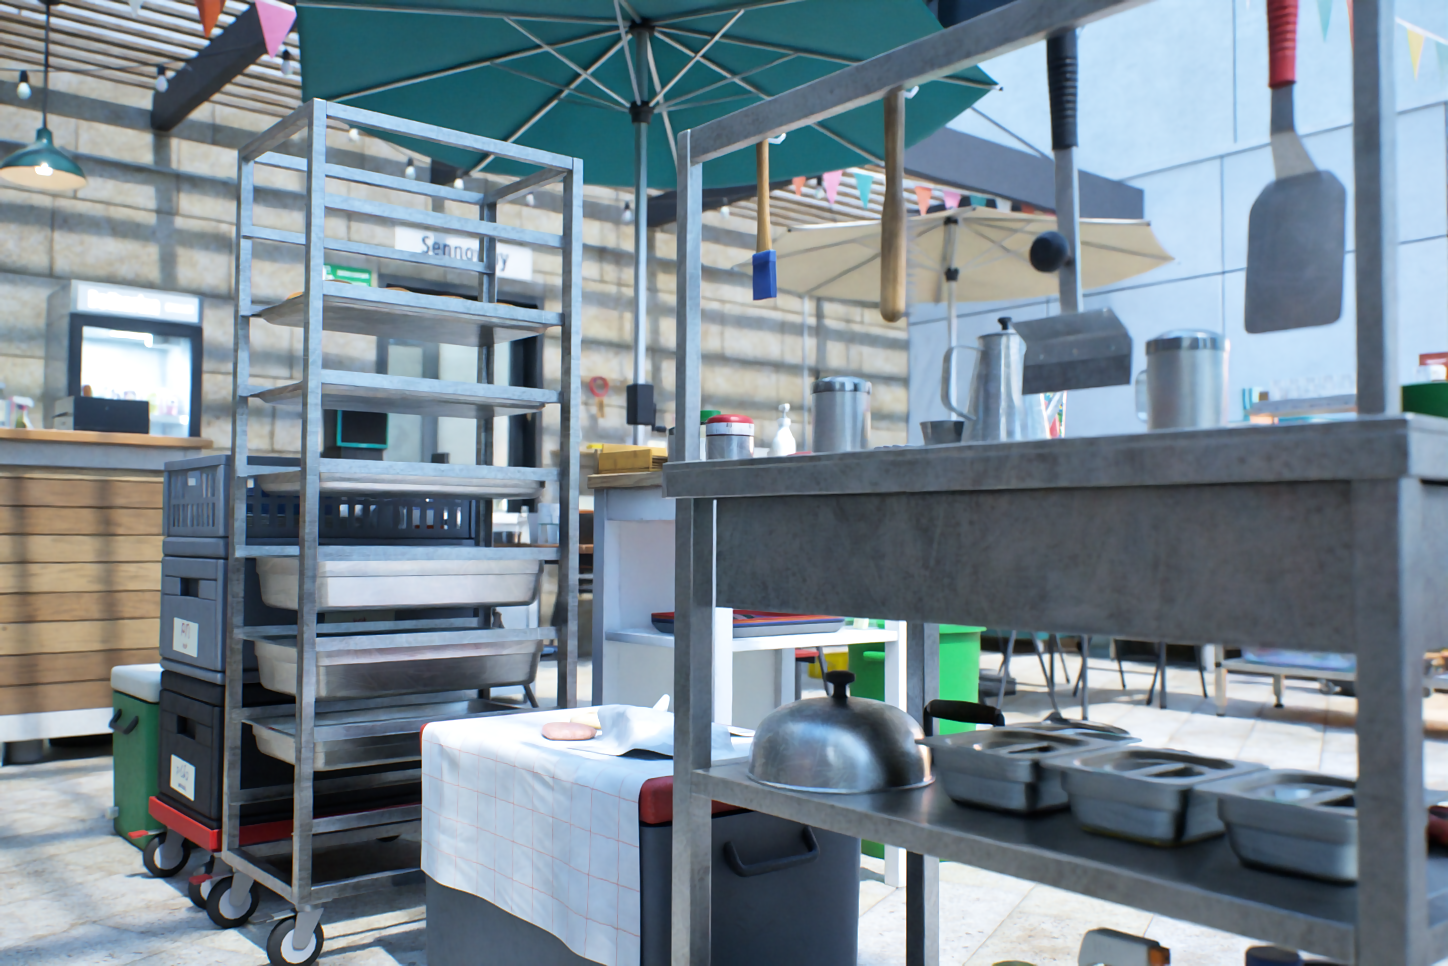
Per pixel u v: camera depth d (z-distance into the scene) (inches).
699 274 63.13
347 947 92.82
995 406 51.22
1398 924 36.30
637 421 153.27
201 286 260.29
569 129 179.62
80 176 207.94
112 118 250.33
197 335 238.09
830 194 261.73
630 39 160.62
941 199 330.39
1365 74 37.51
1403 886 36.23
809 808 55.11
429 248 292.93
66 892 106.47
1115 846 46.84
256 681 102.90
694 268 62.93
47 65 209.36
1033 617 48.11
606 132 180.87
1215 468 40.54
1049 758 50.42
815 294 284.87
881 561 54.26
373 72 153.88
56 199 243.52
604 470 109.36
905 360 395.26
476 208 301.09
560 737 79.20
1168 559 43.84
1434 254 277.70
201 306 238.85
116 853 119.47
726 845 69.49
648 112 155.39
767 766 58.06
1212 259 318.05
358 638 90.76
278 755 93.73
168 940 94.10
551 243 101.93
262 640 94.90
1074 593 46.74
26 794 145.97
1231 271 314.86
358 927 97.56
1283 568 40.70
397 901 104.52
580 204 102.53
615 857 68.15
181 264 257.89
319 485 90.60
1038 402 51.52
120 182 250.91
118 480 171.29
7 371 237.48
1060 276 48.55
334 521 107.64
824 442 57.33
